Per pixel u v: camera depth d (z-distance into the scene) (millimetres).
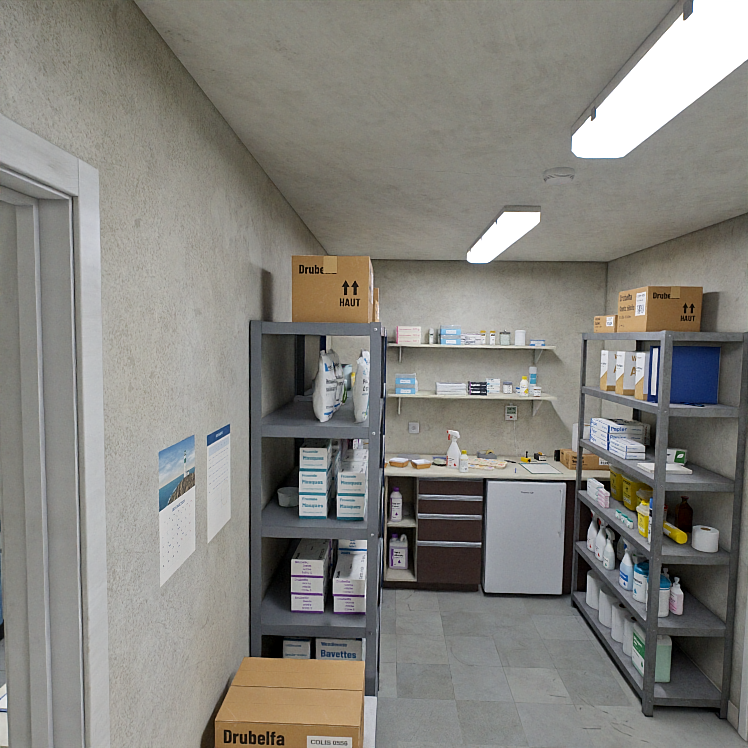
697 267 3001
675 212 2607
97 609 900
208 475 1467
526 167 1959
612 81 1281
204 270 1416
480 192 2303
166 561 1199
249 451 1900
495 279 4298
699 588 2928
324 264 1923
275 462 2333
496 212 2663
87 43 863
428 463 3939
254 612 1932
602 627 3304
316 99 1423
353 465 2091
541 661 3114
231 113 1521
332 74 1286
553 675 2986
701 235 2967
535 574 3839
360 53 1189
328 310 1936
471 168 1980
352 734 1403
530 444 4379
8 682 887
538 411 4359
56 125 788
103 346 927
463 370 4357
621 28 1079
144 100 1062
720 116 1492
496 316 4318
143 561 1092
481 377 4356
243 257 1781
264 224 2061
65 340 838
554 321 4305
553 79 1294
